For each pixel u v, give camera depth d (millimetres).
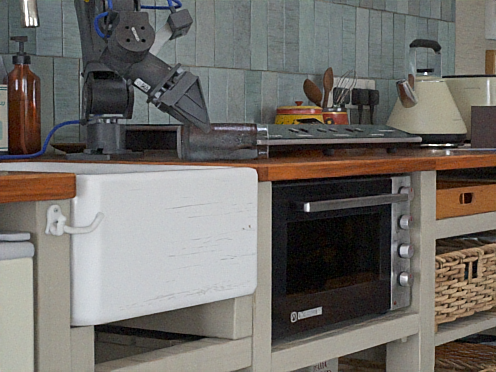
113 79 2014
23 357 1367
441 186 2566
